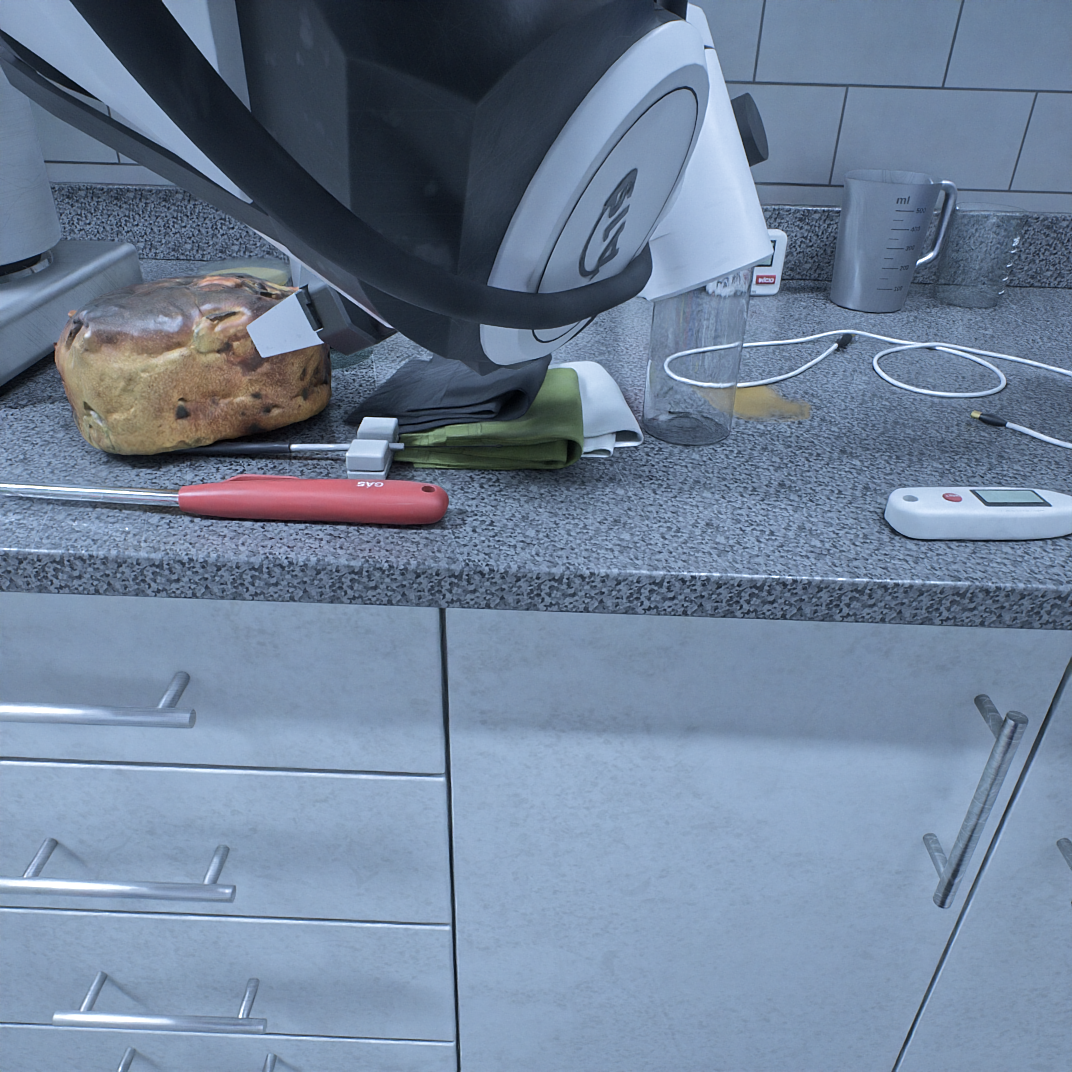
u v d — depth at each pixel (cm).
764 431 64.0
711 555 49.1
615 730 57.5
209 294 55.5
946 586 47.4
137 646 55.0
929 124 94.5
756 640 53.4
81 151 98.3
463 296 13.8
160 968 72.5
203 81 8.5
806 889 65.1
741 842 62.7
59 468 56.3
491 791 60.7
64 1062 80.4
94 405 53.9
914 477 58.2
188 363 54.3
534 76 13.1
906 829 61.5
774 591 47.9
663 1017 74.1
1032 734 56.6
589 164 15.5
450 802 64.3
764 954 69.3
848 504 54.7
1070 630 48.8
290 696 56.7
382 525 51.1
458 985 72.7
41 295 68.8
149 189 98.1
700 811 61.2
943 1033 74.1
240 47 12.4
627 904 66.6
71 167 99.2
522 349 18.9
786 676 54.7
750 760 58.5
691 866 64.1
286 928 69.3
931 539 51.2
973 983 70.4
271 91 12.7
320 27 11.2
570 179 15.5
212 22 11.8
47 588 49.1
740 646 53.6
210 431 56.6
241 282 57.9
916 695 55.2
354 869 65.4
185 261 101.8
